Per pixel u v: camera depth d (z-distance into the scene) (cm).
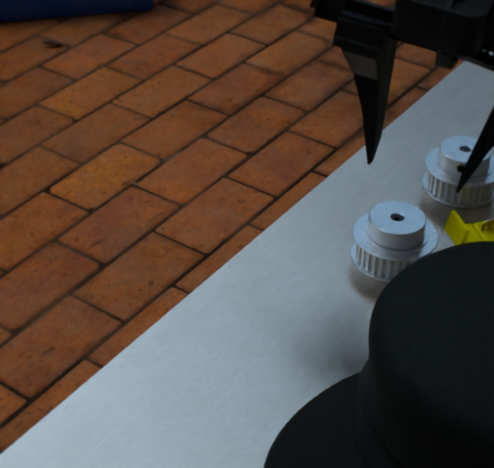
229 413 54.6
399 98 215.7
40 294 162.2
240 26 241.8
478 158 60.6
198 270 167.9
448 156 69.6
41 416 141.3
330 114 209.1
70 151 196.3
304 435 50.6
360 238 64.2
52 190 185.8
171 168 192.0
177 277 166.5
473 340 42.4
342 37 59.5
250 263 64.9
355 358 58.2
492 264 46.4
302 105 211.9
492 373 41.2
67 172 190.6
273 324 60.4
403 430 43.1
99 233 175.5
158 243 173.5
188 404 55.1
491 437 39.9
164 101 212.3
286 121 206.5
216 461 51.9
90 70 223.0
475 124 79.4
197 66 224.9
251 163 193.9
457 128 78.8
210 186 187.8
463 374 41.4
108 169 191.5
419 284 45.9
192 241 174.1
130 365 57.4
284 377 56.9
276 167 193.0
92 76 220.8
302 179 190.2
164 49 231.5
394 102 214.2
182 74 222.0
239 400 55.4
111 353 151.8
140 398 55.3
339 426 49.8
